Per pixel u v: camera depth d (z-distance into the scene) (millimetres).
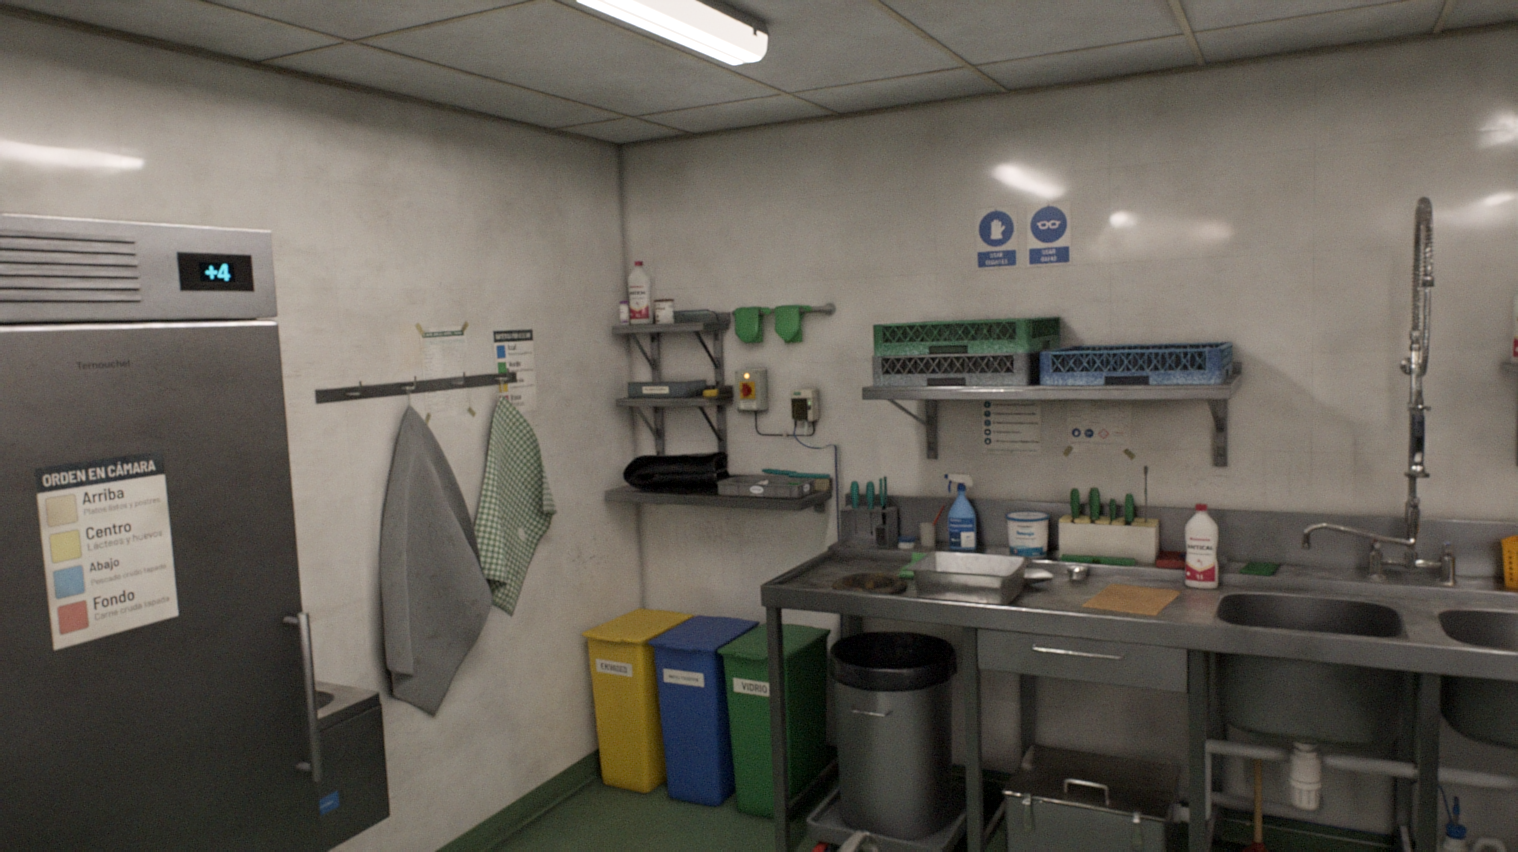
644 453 4410
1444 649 2518
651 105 3566
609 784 4096
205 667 1928
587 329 4129
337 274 3063
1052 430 3624
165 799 1863
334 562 3063
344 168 3082
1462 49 2983
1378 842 3292
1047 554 3570
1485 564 3068
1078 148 3487
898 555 3716
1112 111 3426
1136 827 2986
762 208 4040
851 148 3850
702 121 3884
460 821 3531
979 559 3322
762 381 4066
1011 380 3153
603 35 2688
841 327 3942
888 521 3786
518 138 3759
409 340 3311
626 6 2160
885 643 3641
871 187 3830
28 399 1657
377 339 3197
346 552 3101
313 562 2998
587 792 4049
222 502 1956
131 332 1801
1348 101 3123
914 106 3723
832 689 4121
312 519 2994
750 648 3766
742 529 4231
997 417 3705
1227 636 2738
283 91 2897
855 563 3702
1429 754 2566
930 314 3779
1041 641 2977
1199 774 2818
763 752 3745
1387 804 3272
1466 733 2623
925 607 3114
